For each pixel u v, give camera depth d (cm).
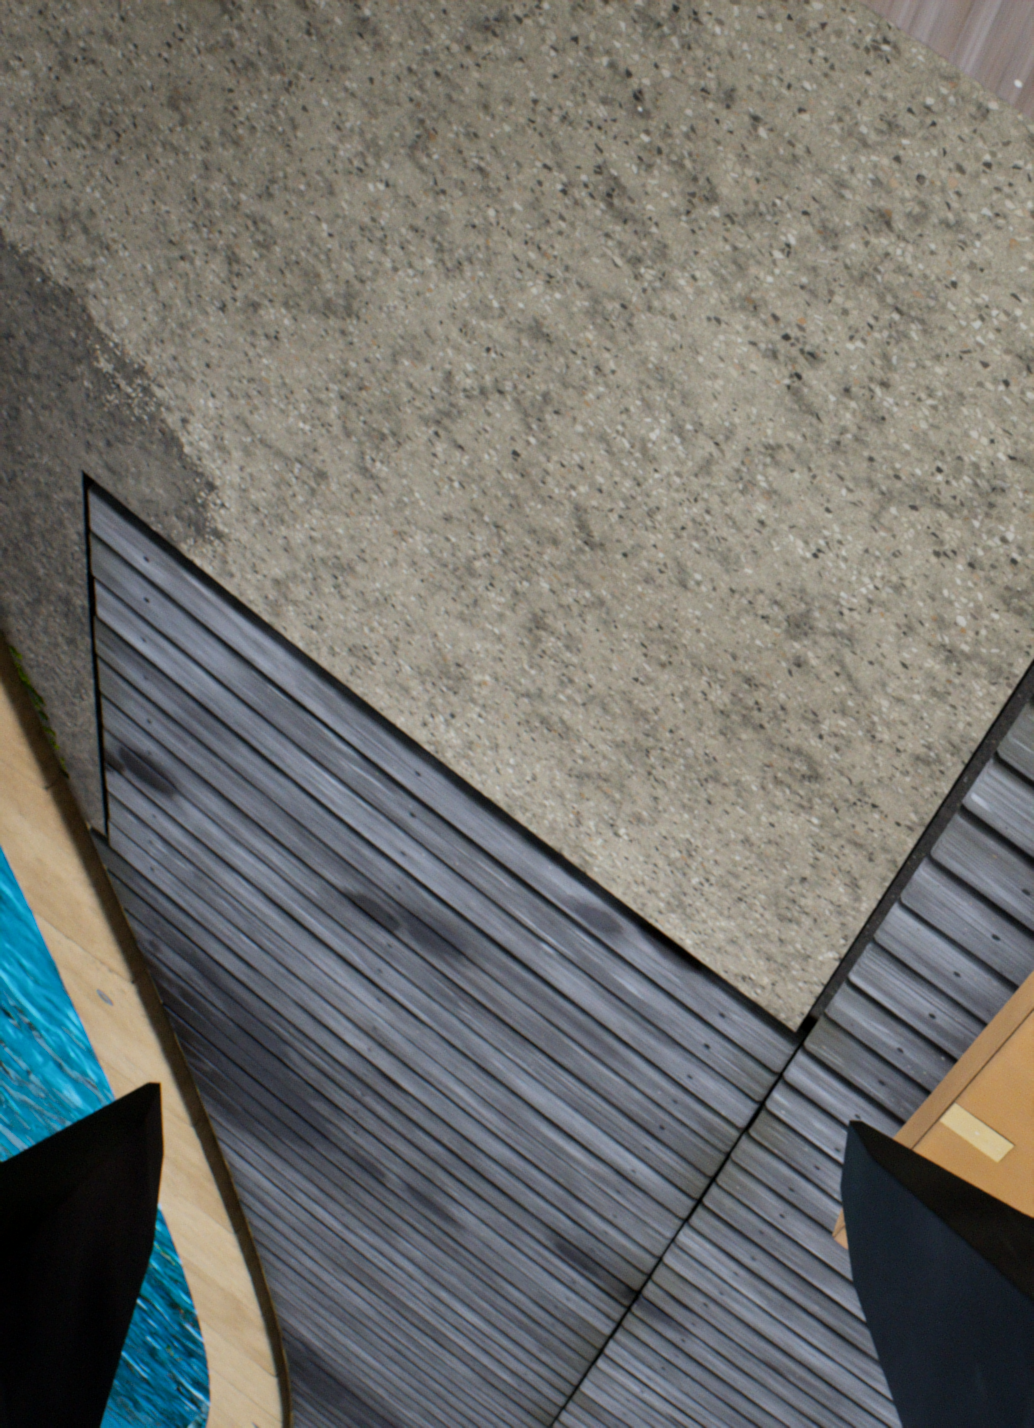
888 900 235.8
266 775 290.2
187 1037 393.5
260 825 304.7
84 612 290.9
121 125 208.0
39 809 344.9
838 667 204.7
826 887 232.3
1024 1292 23.9
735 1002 260.1
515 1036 303.4
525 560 220.8
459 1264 395.0
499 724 246.5
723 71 161.8
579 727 237.3
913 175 159.2
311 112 190.6
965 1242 25.4
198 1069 403.6
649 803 240.2
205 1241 487.5
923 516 184.2
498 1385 441.3
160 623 277.2
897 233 164.0
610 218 179.4
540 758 246.6
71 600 290.8
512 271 190.8
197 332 225.9
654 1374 377.4
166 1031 397.6
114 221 220.4
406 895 290.9
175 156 206.5
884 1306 28.0
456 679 244.9
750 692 215.2
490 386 204.0
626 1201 324.0
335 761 275.2
